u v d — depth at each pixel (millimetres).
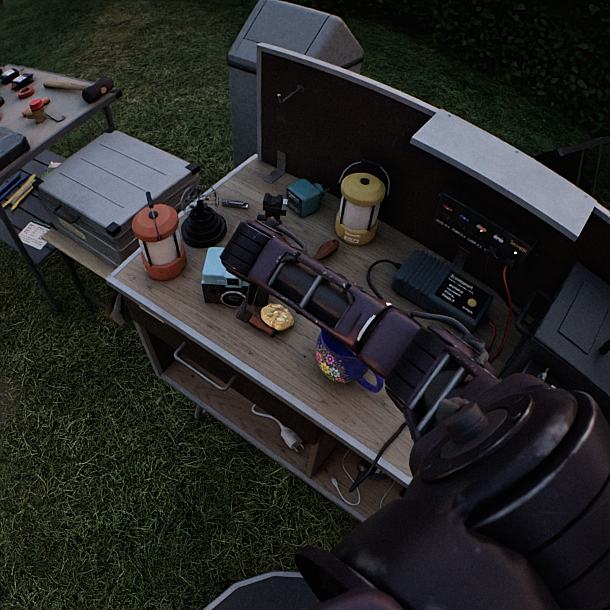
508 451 164
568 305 723
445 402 211
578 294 729
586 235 733
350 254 1009
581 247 761
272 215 950
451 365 417
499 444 168
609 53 1758
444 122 710
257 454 1651
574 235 665
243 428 1355
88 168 1190
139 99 2220
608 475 157
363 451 883
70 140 2102
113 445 1638
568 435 161
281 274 542
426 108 719
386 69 2394
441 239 978
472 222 841
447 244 980
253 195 1052
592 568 154
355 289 510
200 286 970
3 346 1725
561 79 2096
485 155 694
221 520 1584
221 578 1531
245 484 1605
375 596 122
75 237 1303
